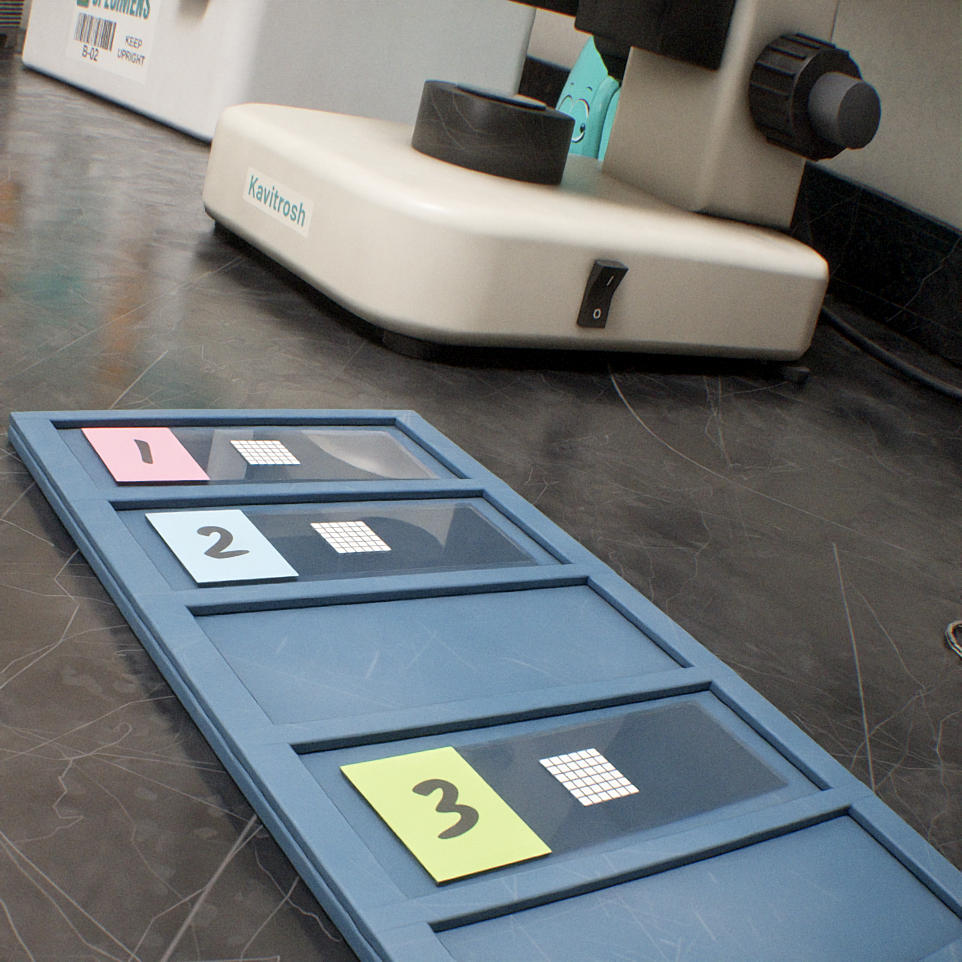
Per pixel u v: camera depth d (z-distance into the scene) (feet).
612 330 1.347
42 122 2.120
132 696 0.666
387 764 0.628
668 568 0.950
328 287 1.305
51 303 1.208
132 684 0.675
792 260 1.464
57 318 1.171
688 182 1.533
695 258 1.363
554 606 0.824
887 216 2.117
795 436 1.345
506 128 1.369
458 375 1.252
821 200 2.266
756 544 1.034
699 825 0.639
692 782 0.673
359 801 0.605
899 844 0.640
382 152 1.376
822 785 0.688
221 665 0.669
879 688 0.849
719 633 0.871
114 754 0.620
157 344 1.156
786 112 1.408
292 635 0.726
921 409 1.638
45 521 0.815
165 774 0.614
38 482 0.851
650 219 1.388
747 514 1.092
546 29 3.119
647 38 1.409
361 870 0.548
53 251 1.374
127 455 0.882
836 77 1.378
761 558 1.009
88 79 2.495
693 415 1.317
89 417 0.921
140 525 0.806
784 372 1.560
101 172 1.800
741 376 1.518
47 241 1.407
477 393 1.215
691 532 1.024
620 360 1.442
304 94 2.171
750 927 0.571
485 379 1.260
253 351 1.190
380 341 1.299
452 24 2.257
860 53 2.185
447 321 1.236
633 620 0.823
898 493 1.261
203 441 0.943
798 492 1.179
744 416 1.363
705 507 1.082
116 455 0.879
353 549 0.826
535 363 1.349
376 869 0.551
